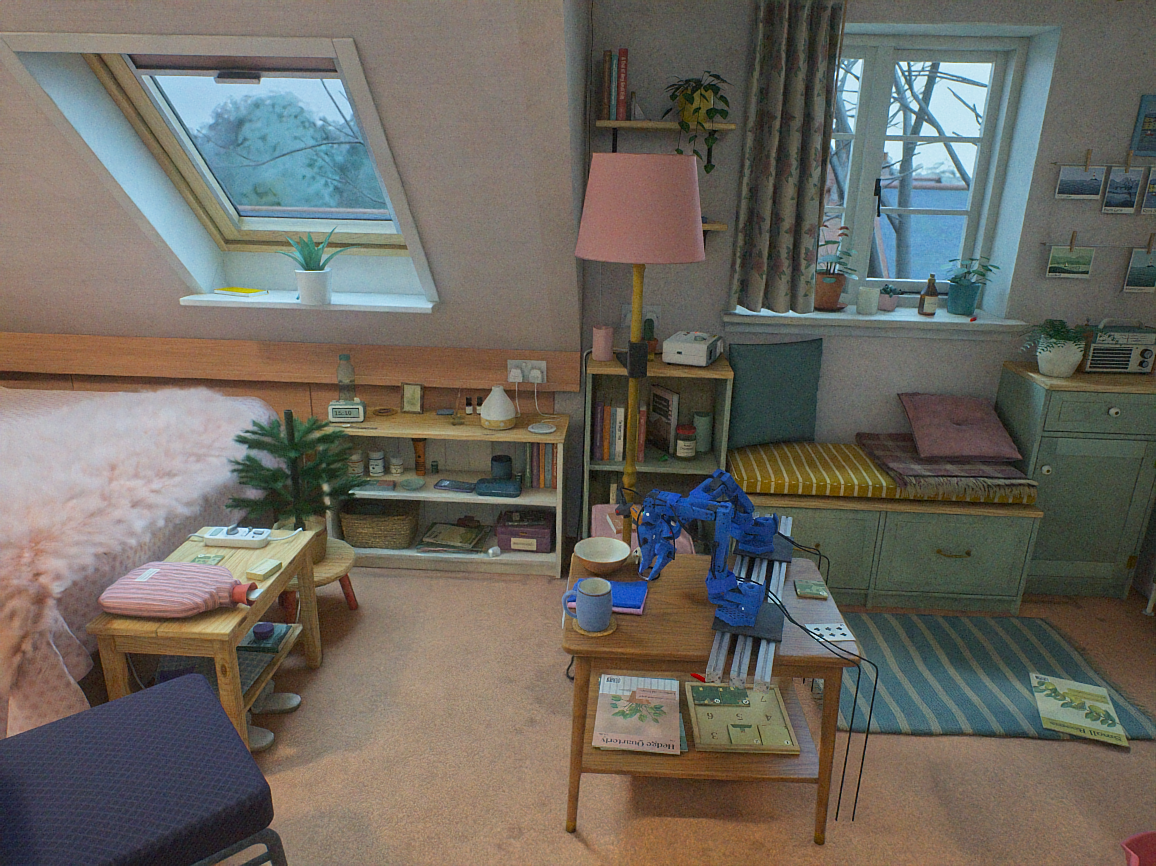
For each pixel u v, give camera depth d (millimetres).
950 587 2773
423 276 2585
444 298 2714
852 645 1683
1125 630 2720
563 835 1824
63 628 1775
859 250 3093
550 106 1919
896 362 3008
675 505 1681
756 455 2895
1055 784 2015
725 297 2963
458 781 1977
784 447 2977
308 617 2348
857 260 3105
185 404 2549
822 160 2718
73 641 1813
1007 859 1789
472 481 3048
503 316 2800
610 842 1808
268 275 2861
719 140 2787
